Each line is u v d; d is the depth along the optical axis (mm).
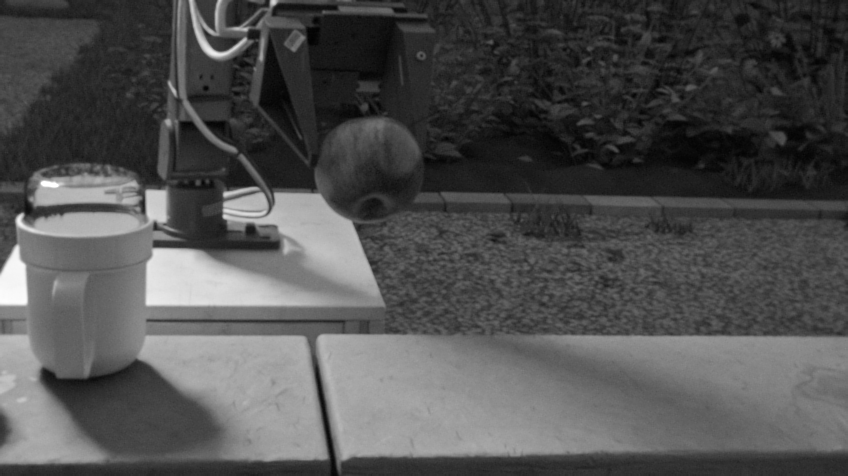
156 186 3385
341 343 1070
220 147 1284
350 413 926
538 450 883
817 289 2912
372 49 881
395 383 989
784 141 3763
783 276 3002
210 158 1307
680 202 3581
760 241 3317
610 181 3728
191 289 1202
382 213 814
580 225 3368
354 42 870
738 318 2663
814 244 3321
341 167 792
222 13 900
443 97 3560
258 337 1077
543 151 4066
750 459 904
